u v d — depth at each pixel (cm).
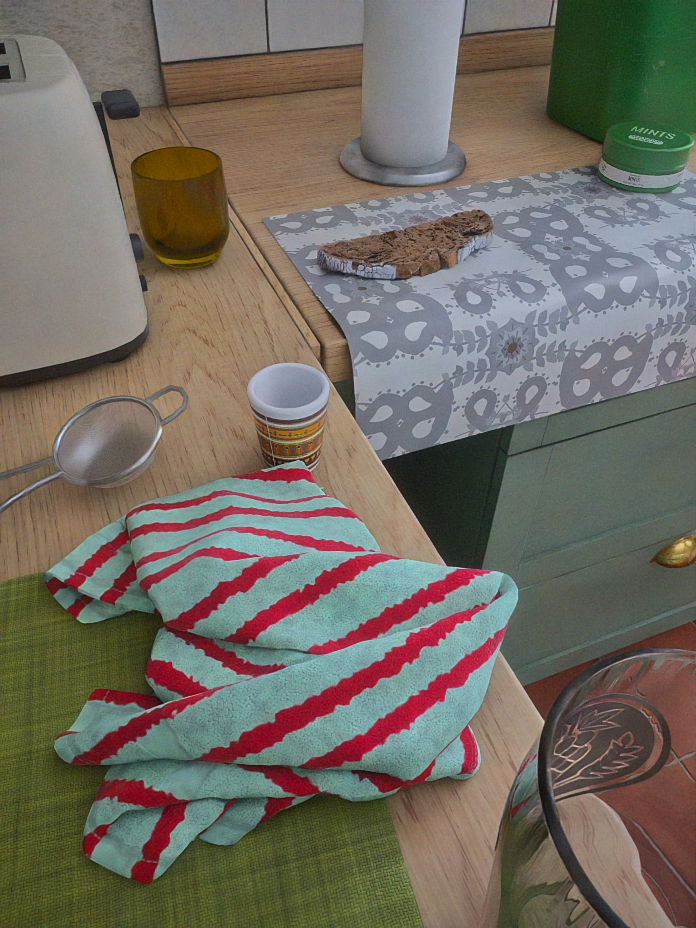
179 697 31.4
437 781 31.6
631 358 67.7
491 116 95.1
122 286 50.6
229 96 98.4
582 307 62.6
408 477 107.5
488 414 65.1
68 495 44.0
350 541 36.8
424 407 61.6
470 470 87.0
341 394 62.8
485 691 32.5
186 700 29.9
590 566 102.8
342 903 28.0
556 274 63.5
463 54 106.7
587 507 93.1
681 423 86.8
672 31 78.7
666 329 67.1
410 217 72.5
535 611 107.5
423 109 74.8
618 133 77.6
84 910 27.7
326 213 73.0
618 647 127.8
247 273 64.1
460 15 71.5
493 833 30.1
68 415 49.6
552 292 61.9
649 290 64.6
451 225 68.5
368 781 29.5
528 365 63.3
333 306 59.7
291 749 28.7
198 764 29.9
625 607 119.2
